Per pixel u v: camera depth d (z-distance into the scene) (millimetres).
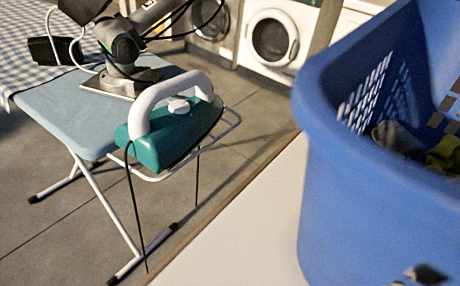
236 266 385
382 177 162
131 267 1236
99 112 625
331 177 226
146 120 488
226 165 1768
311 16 1979
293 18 2062
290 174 524
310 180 271
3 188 1480
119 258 1273
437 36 552
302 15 2013
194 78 545
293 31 2067
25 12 992
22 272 1188
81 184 1549
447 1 523
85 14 621
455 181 430
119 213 1441
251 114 2201
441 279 333
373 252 234
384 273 241
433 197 149
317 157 240
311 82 226
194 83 548
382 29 383
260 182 502
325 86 272
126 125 515
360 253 246
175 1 661
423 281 317
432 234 185
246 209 456
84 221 1388
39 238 1303
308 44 2089
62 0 607
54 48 706
